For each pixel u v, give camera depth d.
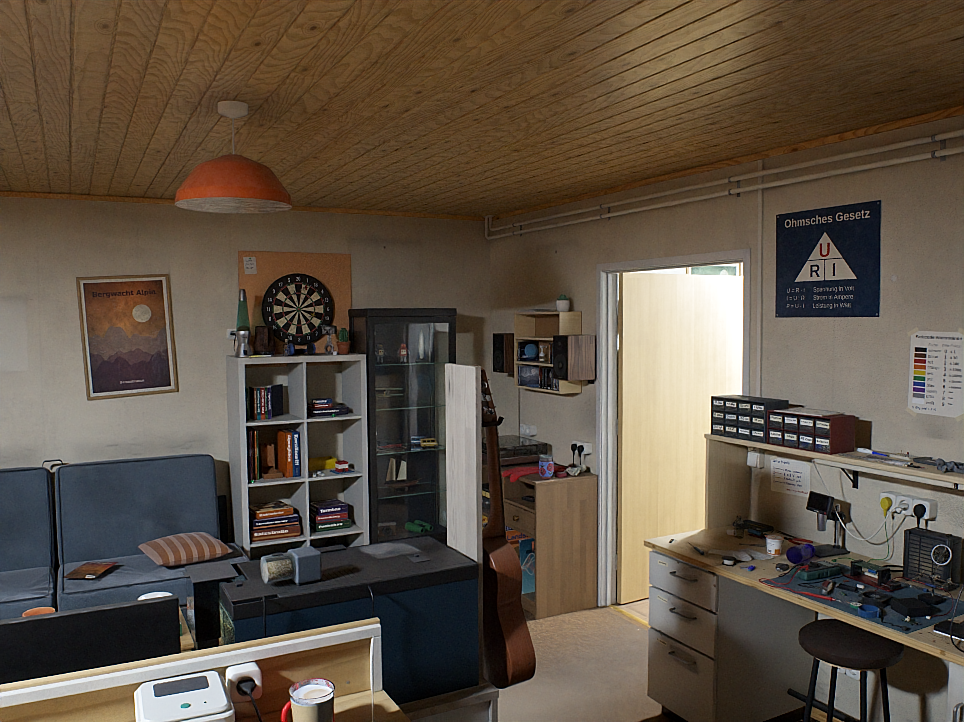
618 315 4.514
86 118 2.716
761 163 3.392
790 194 3.278
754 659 3.039
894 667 2.909
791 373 3.308
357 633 1.718
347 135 3.051
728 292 4.900
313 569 1.824
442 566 1.952
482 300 5.599
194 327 4.691
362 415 4.798
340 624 1.730
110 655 1.680
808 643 2.610
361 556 2.043
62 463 4.273
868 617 2.360
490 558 2.075
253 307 4.839
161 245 4.581
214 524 4.478
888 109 2.668
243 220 4.796
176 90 2.408
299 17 1.839
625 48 2.074
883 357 2.923
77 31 1.889
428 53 2.110
